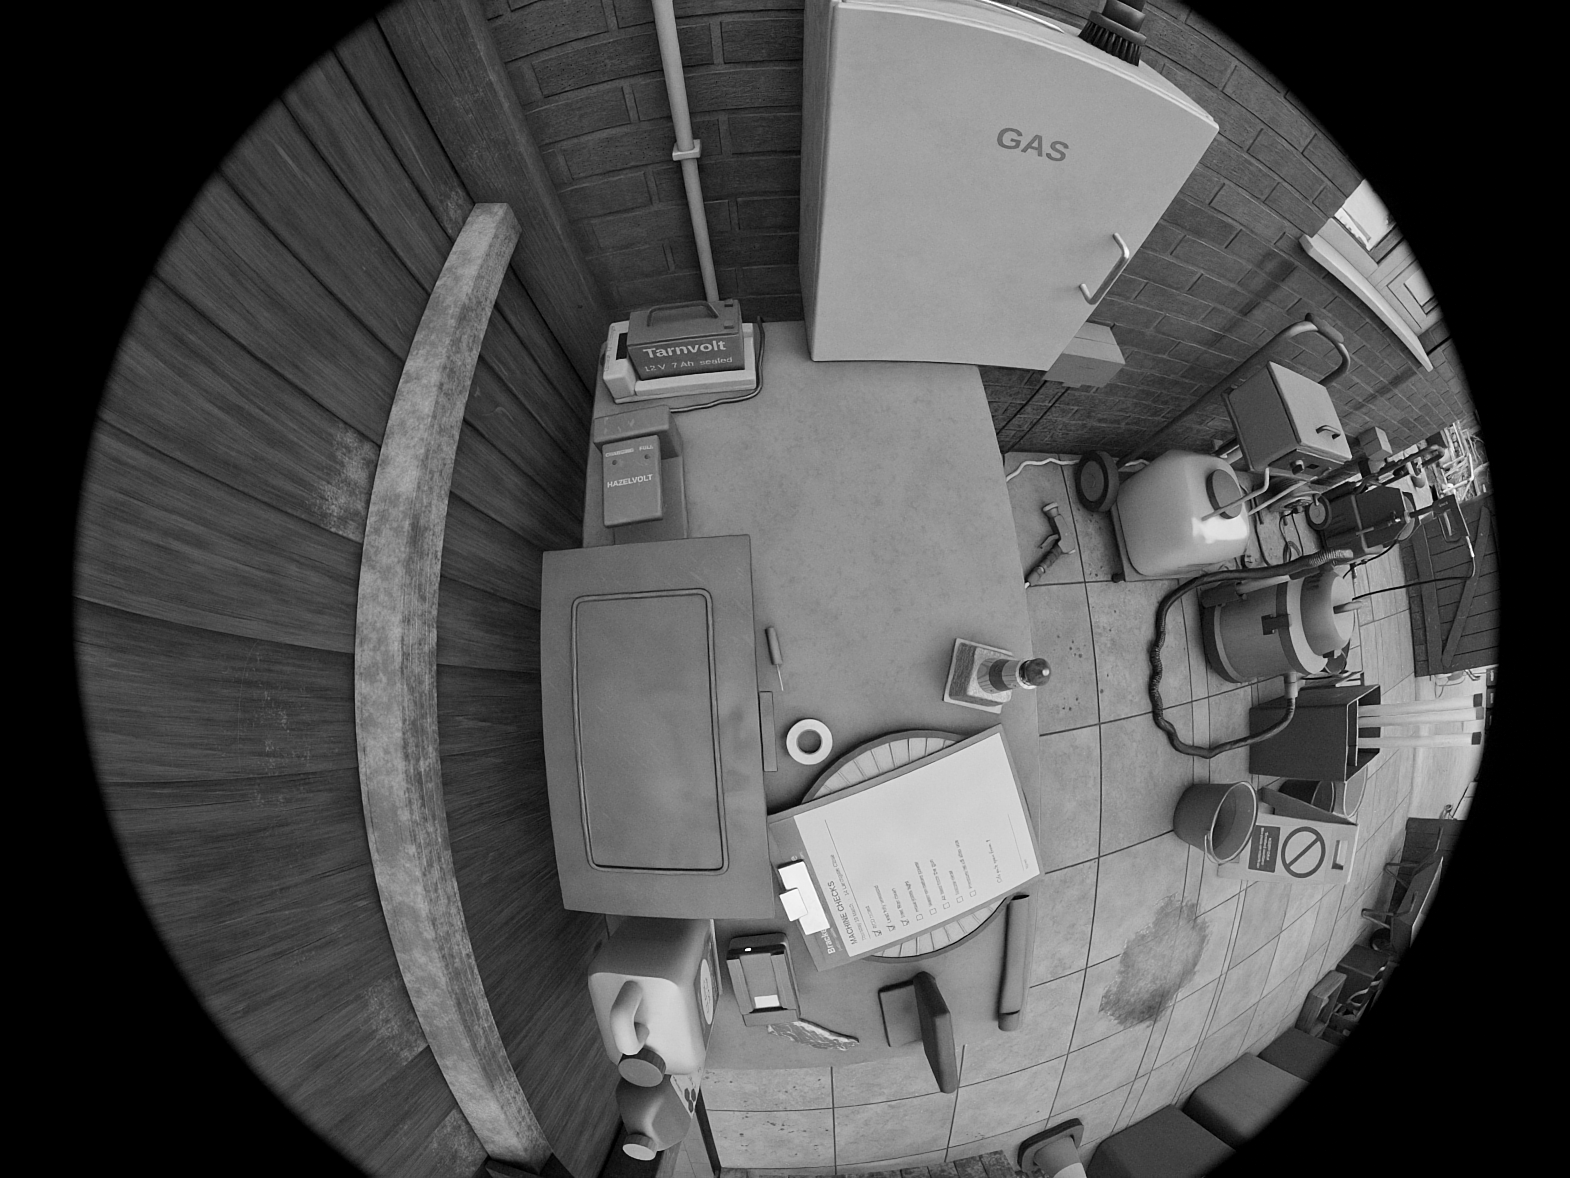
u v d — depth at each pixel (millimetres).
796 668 595
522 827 588
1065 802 1250
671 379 635
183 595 139
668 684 467
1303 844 826
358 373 310
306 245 190
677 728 460
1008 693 535
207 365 133
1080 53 168
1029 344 608
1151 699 1300
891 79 236
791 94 380
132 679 87
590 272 660
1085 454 1338
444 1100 218
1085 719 1295
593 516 630
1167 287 641
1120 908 1171
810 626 604
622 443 548
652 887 430
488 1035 302
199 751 137
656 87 349
